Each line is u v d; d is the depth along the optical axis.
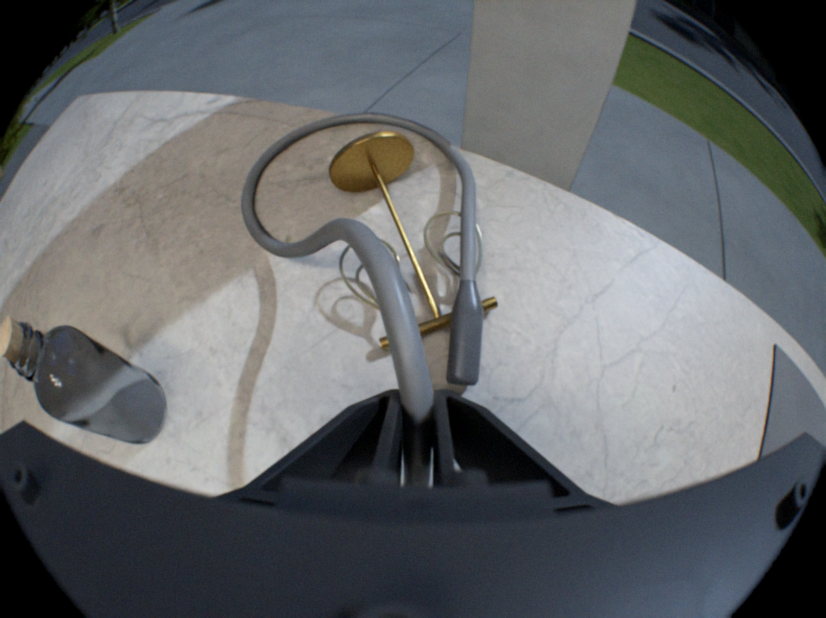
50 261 0.204
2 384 0.156
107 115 0.299
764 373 0.153
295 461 0.066
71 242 0.210
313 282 0.184
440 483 0.052
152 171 0.233
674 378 0.157
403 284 0.085
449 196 0.206
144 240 0.202
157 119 0.269
